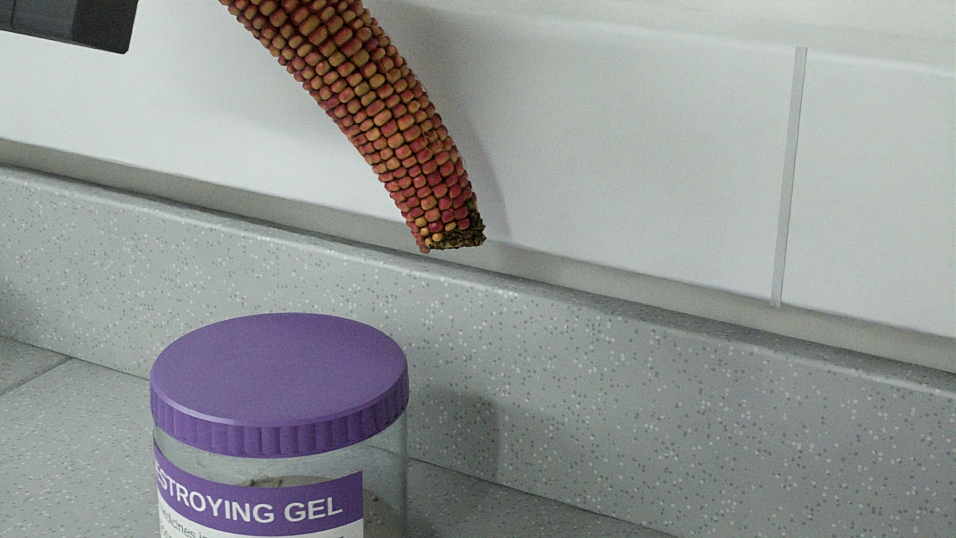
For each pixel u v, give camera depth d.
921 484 0.558
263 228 0.692
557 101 0.555
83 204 0.737
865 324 0.571
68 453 0.685
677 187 0.542
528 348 0.629
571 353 0.618
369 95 0.529
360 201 0.619
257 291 0.697
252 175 0.644
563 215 0.571
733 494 0.601
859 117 0.499
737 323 0.599
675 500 0.617
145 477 0.665
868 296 0.519
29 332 0.791
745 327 0.592
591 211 0.564
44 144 0.703
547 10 0.552
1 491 0.651
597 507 0.639
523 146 0.569
